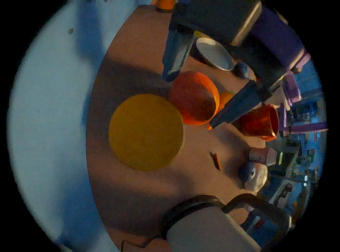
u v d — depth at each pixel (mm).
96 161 145
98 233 91
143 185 158
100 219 128
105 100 157
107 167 149
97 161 146
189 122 129
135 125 105
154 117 110
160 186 164
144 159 104
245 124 191
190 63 198
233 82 221
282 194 339
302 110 1013
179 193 169
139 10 194
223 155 194
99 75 157
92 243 51
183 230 106
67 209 53
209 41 203
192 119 121
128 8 143
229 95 165
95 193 136
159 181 164
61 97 74
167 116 113
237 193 198
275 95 266
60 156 75
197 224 107
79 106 121
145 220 150
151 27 191
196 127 186
